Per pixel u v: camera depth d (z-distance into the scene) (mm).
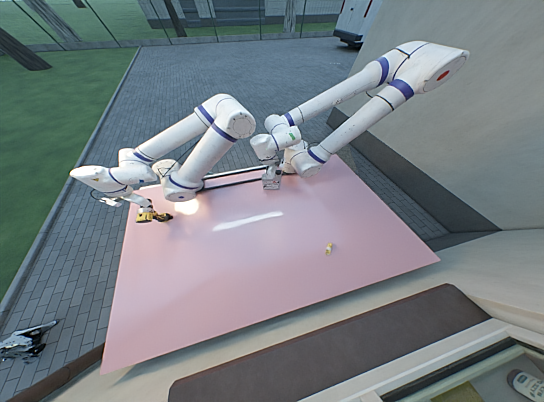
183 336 603
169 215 909
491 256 816
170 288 699
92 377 644
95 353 722
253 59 5288
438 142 1394
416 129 1519
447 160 1380
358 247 810
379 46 1561
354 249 803
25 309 1192
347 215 923
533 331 436
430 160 1502
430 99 1339
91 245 1487
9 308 1189
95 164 2164
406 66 460
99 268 1366
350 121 603
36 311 1185
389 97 500
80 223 1625
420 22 1228
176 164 776
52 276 1328
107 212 1705
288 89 3746
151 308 656
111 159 2227
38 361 1027
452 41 1111
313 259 774
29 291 1263
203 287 702
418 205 1761
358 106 2049
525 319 442
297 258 777
